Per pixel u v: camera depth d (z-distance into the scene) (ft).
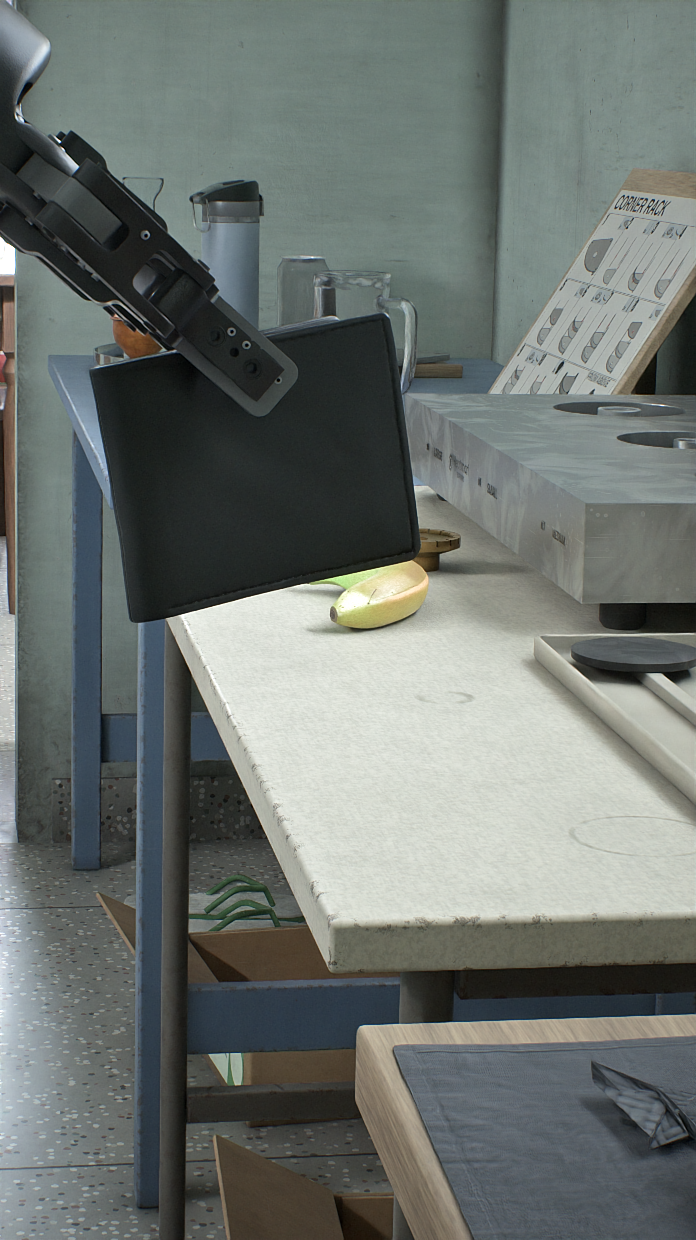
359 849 3.975
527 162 11.908
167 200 12.307
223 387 2.734
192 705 12.820
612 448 6.488
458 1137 3.023
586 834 4.088
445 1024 3.408
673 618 5.877
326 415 2.826
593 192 10.733
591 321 8.927
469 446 6.752
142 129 12.226
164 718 7.716
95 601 12.115
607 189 10.512
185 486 2.748
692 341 9.358
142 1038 8.462
